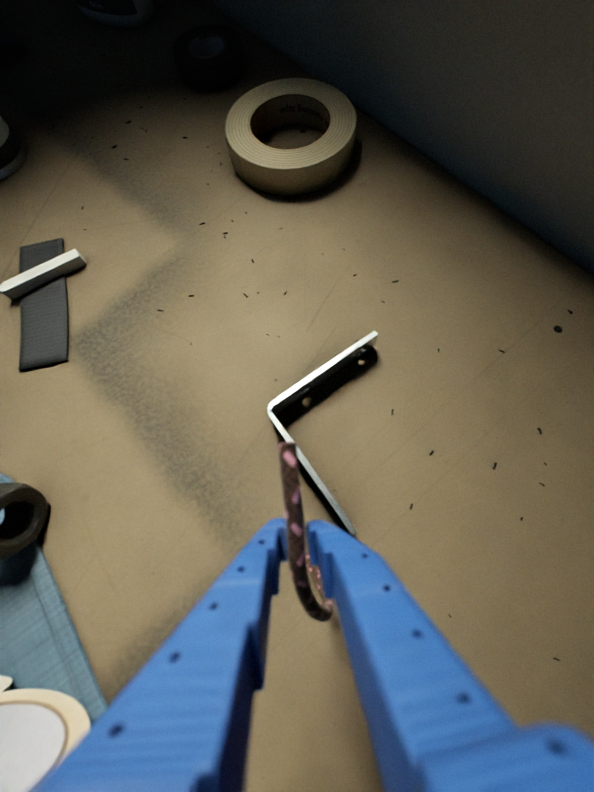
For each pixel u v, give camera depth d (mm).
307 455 208
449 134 264
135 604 186
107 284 257
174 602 186
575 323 227
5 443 220
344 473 203
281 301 244
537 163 229
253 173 266
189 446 213
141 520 200
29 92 337
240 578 62
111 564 193
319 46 306
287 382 224
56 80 341
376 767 159
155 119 315
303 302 243
